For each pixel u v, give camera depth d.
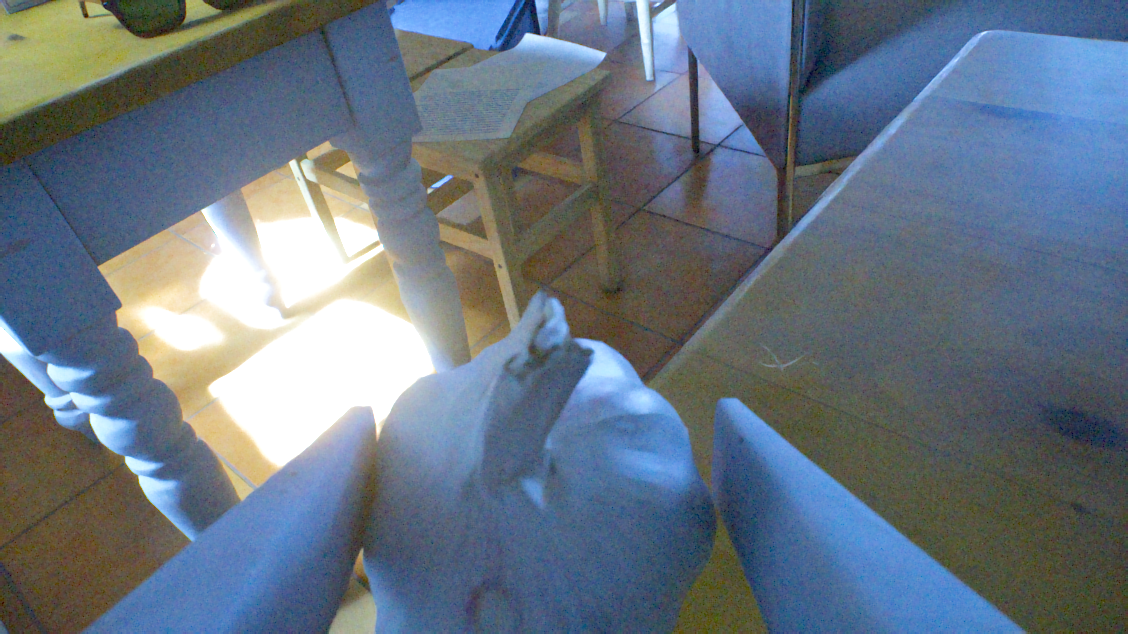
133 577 1.172
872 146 0.379
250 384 1.481
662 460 0.108
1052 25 1.167
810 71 1.152
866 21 1.214
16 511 1.313
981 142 0.363
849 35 1.204
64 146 0.661
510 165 1.187
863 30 1.202
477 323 1.525
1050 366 0.253
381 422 1.352
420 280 1.046
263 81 0.777
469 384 0.098
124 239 0.723
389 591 0.105
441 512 0.099
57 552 1.231
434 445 0.102
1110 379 0.245
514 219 1.623
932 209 0.328
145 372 0.789
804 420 0.250
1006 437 0.234
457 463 0.097
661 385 0.272
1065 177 0.332
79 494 1.324
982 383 0.251
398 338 1.524
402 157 0.938
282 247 1.859
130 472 1.345
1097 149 0.344
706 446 0.247
